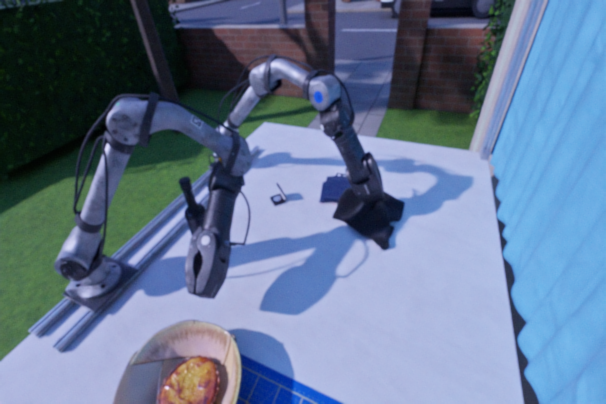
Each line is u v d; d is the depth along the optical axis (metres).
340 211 0.921
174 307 0.717
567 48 0.671
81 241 0.657
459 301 0.679
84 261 0.657
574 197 0.511
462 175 1.054
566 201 0.533
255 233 0.897
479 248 0.794
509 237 0.798
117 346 0.651
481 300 0.677
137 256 0.856
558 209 0.571
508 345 0.597
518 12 1.414
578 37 0.603
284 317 0.677
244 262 0.811
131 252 0.870
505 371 0.561
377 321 0.655
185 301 0.728
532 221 0.670
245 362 0.603
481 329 0.626
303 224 0.913
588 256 0.440
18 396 0.585
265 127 1.478
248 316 0.685
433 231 0.853
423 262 0.771
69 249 0.649
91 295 0.714
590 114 0.524
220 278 0.618
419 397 0.538
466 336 0.616
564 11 0.735
